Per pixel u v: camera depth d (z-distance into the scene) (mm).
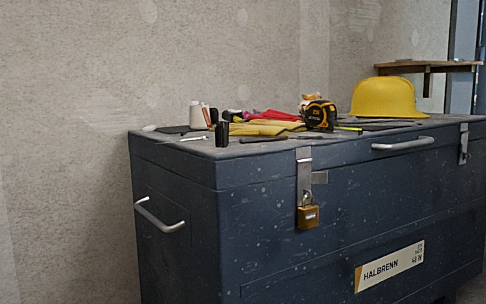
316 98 1499
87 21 1257
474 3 3121
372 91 1433
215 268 839
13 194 1205
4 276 1221
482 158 1413
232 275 844
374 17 2020
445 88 2480
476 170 1400
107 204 1373
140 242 1304
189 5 1444
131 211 1426
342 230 1029
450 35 2416
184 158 910
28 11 1162
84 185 1321
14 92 1170
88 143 1309
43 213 1261
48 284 1299
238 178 818
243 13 1578
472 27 3155
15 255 1231
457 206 1351
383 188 1105
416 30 2235
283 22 1697
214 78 1544
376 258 1131
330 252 1014
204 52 1505
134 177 1273
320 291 1013
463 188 1364
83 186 1319
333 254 1016
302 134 1069
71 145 1280
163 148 1018
